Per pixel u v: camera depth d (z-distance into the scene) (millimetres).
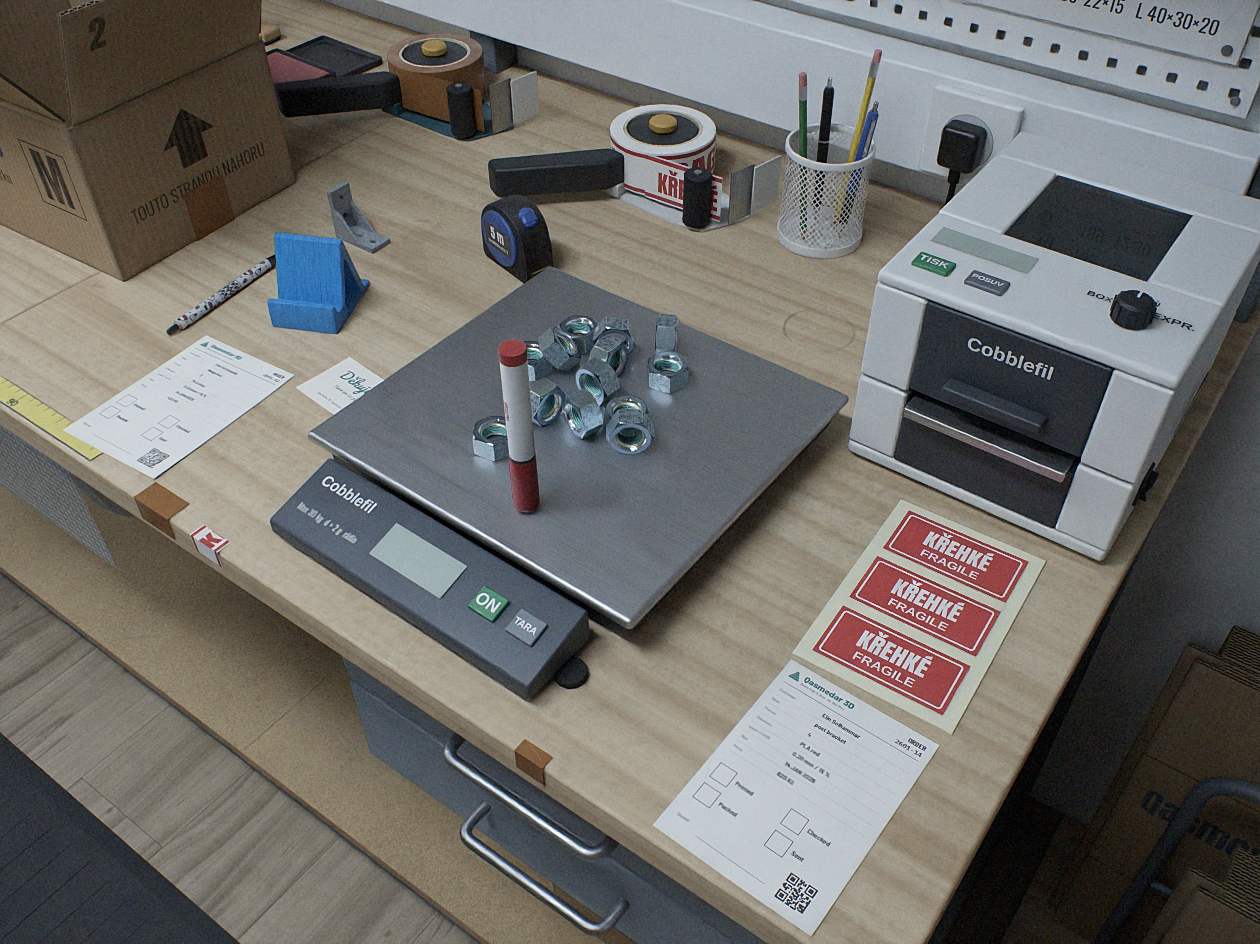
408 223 1111
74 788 1665
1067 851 1521
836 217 1036
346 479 798
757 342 971
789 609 755
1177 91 937
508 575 732
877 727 687
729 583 772
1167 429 759
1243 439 1098
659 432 825
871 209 1132
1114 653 1352
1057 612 754
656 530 753
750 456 806
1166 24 909
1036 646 733
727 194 1153
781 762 669
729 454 808
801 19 1103
